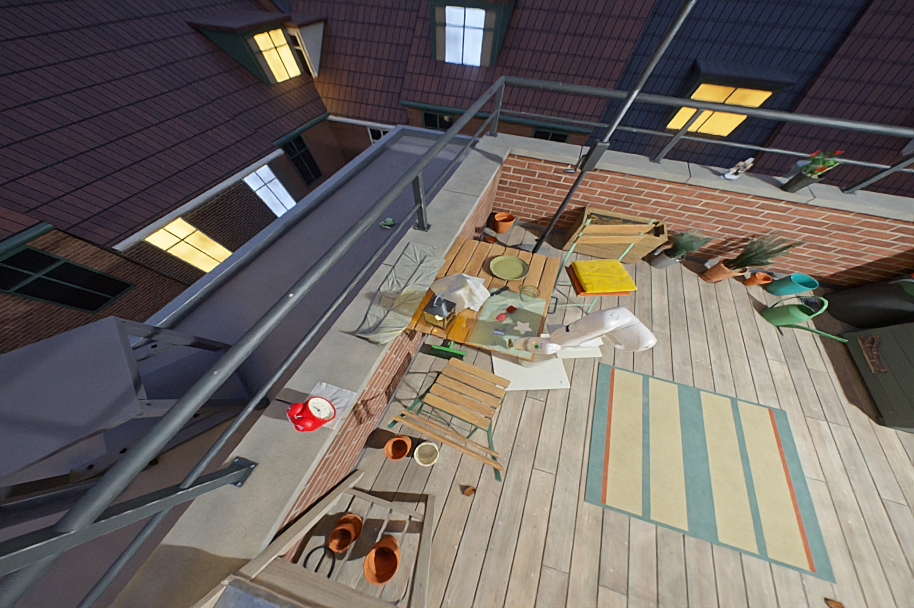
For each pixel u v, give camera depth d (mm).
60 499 1041
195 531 606
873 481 1345
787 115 1287
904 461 1399
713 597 1089
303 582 571
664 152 1592
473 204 1346
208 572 569
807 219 1623
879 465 1385
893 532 1228
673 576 1121
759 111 1302
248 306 1821
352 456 1150
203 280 1828
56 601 1027
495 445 1382
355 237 709
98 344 958
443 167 2934
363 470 1301
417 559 753
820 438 1452
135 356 1207
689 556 1159
